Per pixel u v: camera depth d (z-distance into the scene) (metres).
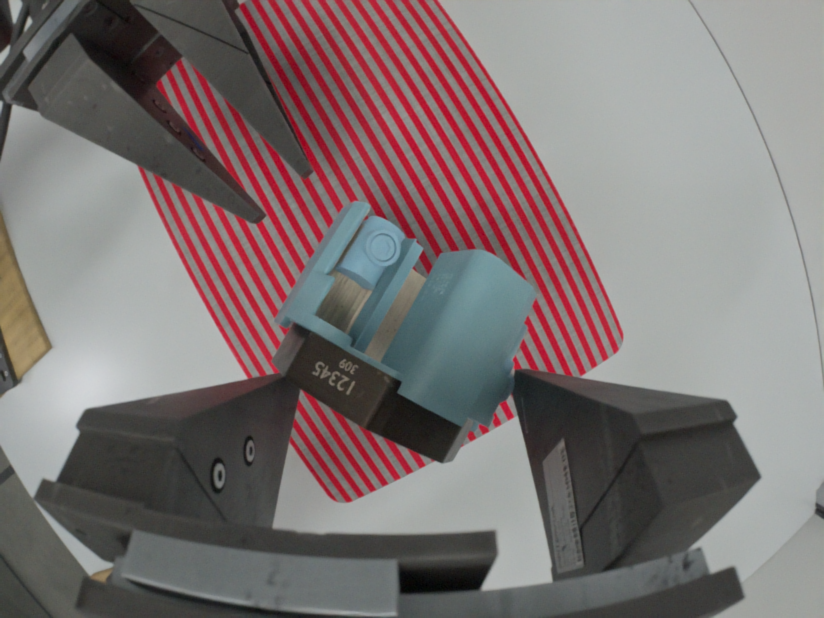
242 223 0.337
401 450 0.363
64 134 0.320
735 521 0.401
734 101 0.341
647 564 0.051
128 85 0.116
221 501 0.083
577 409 0.098
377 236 0.147
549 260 0.350
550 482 0.113
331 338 0.141
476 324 0.139
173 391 0.353
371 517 0.373
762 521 0.406
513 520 0.380
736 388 0.376
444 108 0.333
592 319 0.357
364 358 0.143
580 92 0.337
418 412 0.142
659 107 0.340
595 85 0.336
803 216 0.338
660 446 0.067
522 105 0.337
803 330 0.374
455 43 0.326
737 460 0.061
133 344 0.347
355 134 0.332
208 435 0.081
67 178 0.326
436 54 0.327
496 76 0.333
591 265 0.352
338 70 0.325
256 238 0.339
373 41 0.323
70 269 0.336
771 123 0.323
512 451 0.371
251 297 0.344
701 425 0.067
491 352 0.142
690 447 0.065
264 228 0.338
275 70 0.323
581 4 0.326
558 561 0.100
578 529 0.090
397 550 0.052
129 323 0.344
